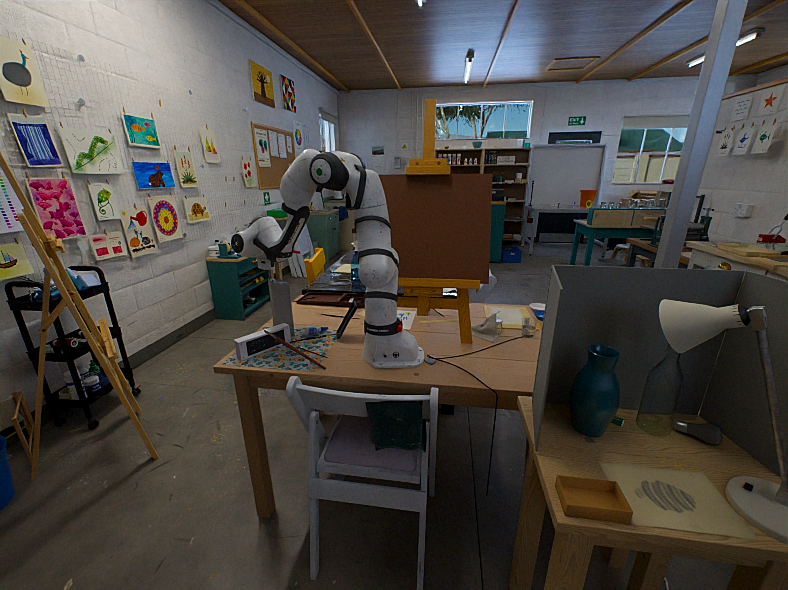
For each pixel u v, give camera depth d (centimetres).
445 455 177.9
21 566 128.4
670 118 616.1
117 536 138.9
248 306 362.0
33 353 184.6
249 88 389.9
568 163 623.7
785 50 469.9
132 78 247.0
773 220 271.6
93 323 165.9
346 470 116.8
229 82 354.7
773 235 255.5
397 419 102.7
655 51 470.7
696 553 68.5
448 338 139.4
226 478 165.2
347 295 185.2
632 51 470.1
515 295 410.4
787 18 371.8
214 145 332.2
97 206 223.3
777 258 197.9
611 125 635.7
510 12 354.1
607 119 633.6
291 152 496.7
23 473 168.6
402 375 114.0
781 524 62.5
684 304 70.9
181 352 283.0
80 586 122.1
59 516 147.2
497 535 138.4
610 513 64.5
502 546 134.3
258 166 412.8
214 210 340.0
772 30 403.1
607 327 89.8
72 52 205.3
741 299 81.8
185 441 188.3
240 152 379.0
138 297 259.7
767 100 280.4
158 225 271.2
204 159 323.1
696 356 88.7
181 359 272.2
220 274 331.4
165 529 141.5
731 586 74.4
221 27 338.9
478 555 131.2
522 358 124.0
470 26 387.2
